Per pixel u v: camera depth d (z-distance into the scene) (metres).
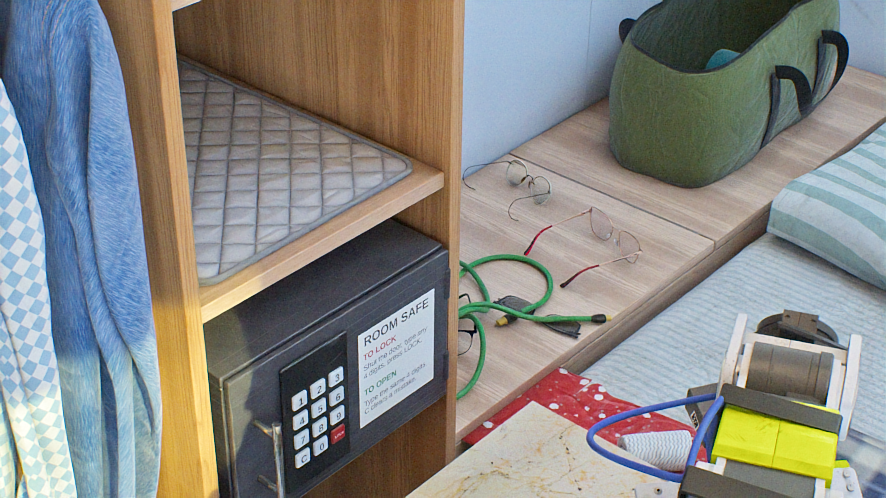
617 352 2.028
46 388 1.137
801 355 0.890
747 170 2.418
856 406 1.923
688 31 2.618
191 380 1.295
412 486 1.755
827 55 2.506
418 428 1.697
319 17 1.512
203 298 1.284
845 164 2.259
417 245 1.509
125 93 1.172
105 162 1.084
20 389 1.122
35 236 1.065
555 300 2.091
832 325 2.079
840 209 2.171
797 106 2.495
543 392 1.943
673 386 1.956
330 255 1.491
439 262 1.504
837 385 0.874
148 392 1.226
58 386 1.152
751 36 2.740
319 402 1.420
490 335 2.017
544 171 2.407
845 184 2.220
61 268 1.154
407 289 1.477
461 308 2.001
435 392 1.595
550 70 2.474
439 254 1.501
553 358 1.974
